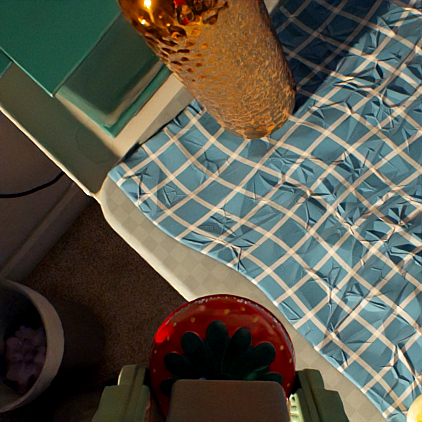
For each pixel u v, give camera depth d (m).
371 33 0.521
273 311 0.526
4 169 1.222
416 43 0.513
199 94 0.437
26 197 1.342
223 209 0.539
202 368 0.250
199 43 0.357
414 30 0.514
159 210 0.551
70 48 0.481
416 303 0.499
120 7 0.348
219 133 0.543
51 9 0.487
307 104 0.529
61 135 0.609
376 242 0.510
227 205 0.538
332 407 0.241
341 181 0.518
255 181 0.533
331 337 0.514
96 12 0.479
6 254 1.440
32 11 0.490
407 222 0.506
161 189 0.552
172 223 0.545
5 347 1.439
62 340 1.251
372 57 0.520
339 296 0.514
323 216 0.521
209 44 0.360
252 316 0.255
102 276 1.510
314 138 0.524
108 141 0.599
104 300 1.505
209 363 0.250
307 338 0.517
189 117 0.548
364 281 0.510
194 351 0.248
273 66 0.440
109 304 1.502
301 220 0.522
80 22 0.481
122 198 0.560
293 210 0.525
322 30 0.529
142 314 1.483
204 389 0.177
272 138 0.534
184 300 1.464
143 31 0.350
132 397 0.242
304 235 0.522
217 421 0.160
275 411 0.167
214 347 0.248
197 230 0.542
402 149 0.511
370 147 0.515
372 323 0.508
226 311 0.254
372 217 0.512
